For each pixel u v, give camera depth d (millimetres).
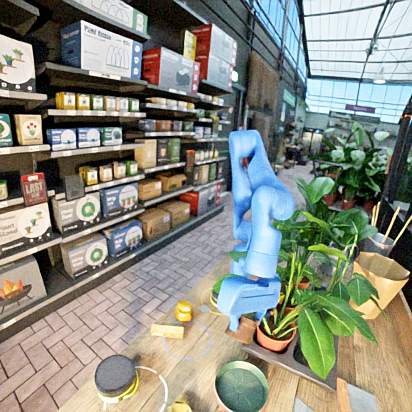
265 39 5564
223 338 776
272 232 493
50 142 1488
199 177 3451
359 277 752
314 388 595
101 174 1945
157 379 600
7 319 1337
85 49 1433
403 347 719
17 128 1296
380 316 881
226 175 5200
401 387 611
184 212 3183
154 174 3041
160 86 2176
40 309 1514
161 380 598
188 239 3092
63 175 1928
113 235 2134
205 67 2802
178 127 2685
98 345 1419
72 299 1770
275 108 7137
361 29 8025
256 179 576
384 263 922
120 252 2260
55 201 1656
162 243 2786
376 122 11090
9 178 1516
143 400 537
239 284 443
